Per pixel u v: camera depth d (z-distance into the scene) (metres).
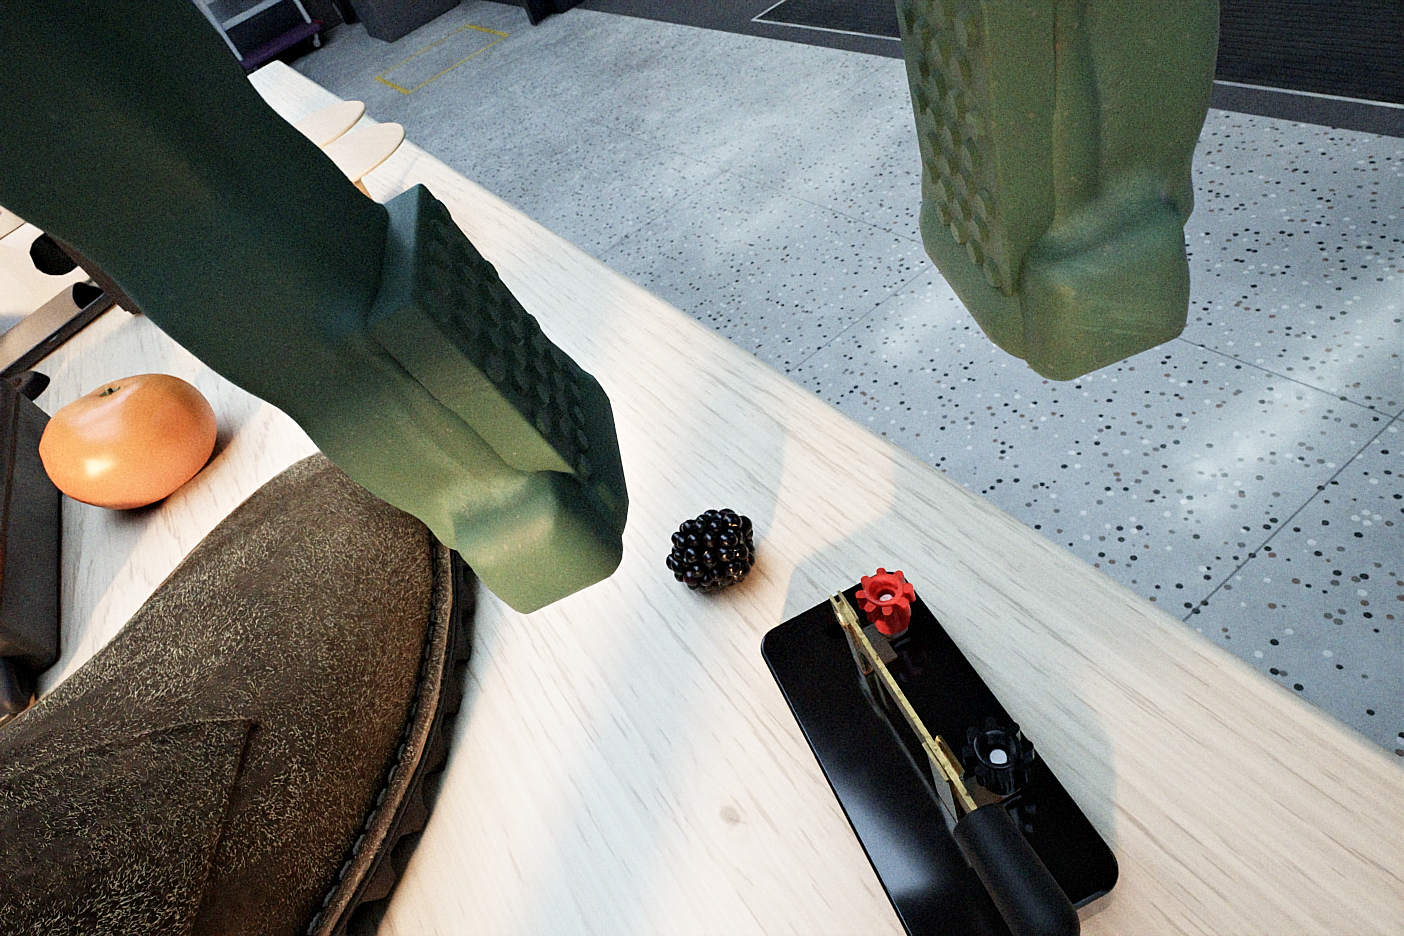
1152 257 0.073
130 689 0.186
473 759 0.225
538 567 0.087
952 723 0.177
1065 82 0.066
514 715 0.231
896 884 0.160
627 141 2.888
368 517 0.245
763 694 0.210
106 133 0.057
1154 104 0.070
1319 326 1.394
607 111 3.145
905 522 0.231
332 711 0.198
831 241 2.050
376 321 0.070
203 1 5.382
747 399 0.289
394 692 0.218
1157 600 1.168
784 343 1.838
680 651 0.227
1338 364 1.332
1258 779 0.162
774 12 3.270
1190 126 0.073
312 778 0.189
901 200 2.071
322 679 0.201
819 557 0.233
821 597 0.224
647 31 3.637
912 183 2.107
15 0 0.051
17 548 0.342
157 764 0.168
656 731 0.213
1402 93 1.721
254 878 0.173
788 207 2.228
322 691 0.200
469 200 0.495
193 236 0.064
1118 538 1.253
